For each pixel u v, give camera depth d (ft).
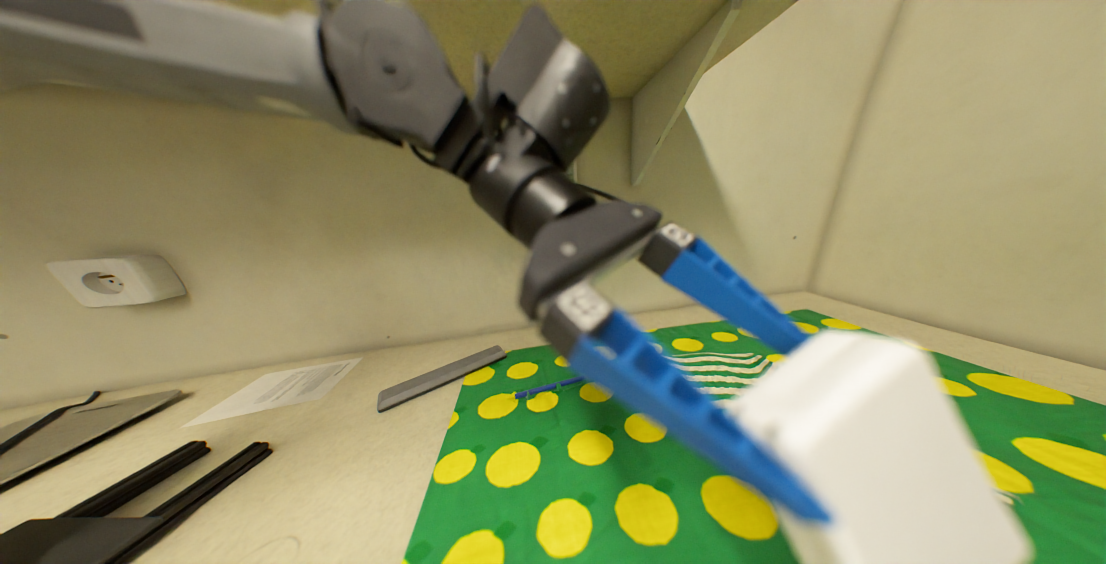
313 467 1.085
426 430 1.195
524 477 0.951
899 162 1.835
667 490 0.879
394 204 1.694
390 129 0.488
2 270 1.566
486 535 0.802
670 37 1.120
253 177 1.557
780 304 2.169
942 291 1.730
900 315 1.903
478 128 0.543
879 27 1.829
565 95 0.511
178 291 1.651
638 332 0.352
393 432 1.203
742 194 2.035
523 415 1.223
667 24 1.038
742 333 1.775
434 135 0.482
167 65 0.445
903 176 1.823
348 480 1.014
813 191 2.116
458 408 1.303
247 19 0.439
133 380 1.804
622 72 1.363
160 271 1.596
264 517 0.937
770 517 0.805
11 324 1.641
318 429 1.271
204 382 1.770
